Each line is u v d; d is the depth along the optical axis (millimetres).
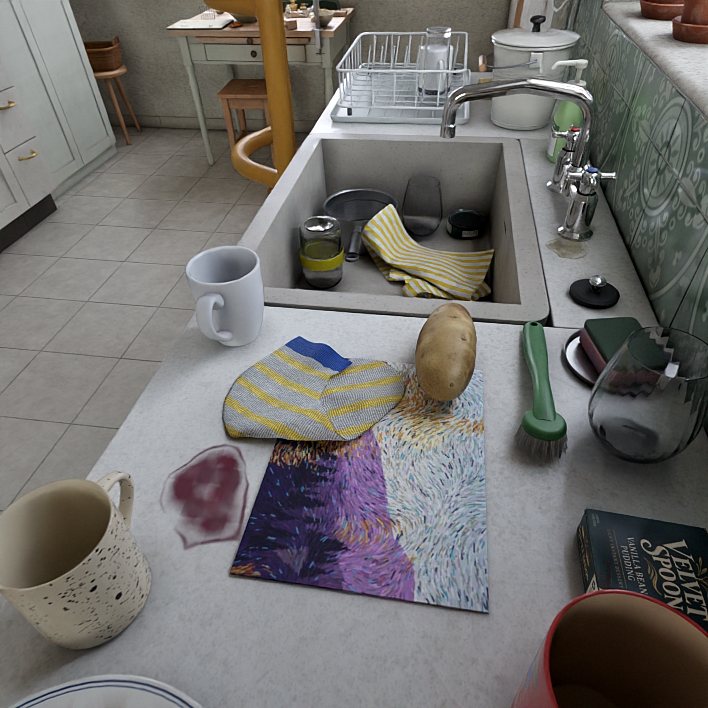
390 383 583
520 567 428
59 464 1643
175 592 422
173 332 2120
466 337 557
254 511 471
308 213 1105
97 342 2087
